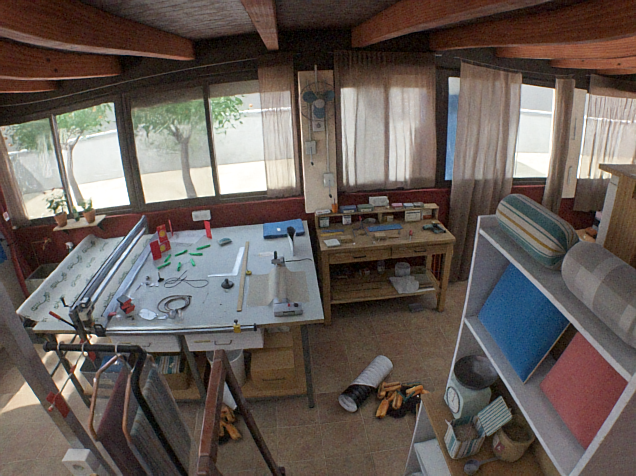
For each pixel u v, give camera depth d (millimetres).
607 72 3032
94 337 3258
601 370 768
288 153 3256
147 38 1676
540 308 1028
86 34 1055
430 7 1270
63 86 2716
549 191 3590
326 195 3475
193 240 3213
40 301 2235
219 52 2842
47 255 3416
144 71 2808
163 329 2076
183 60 2825
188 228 3506
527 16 1570
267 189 3374
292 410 2555
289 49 2907
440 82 3199
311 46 2915
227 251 2996
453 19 1211
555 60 3014
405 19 1577
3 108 2698
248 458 846
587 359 826
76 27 989
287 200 3493
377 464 2092
